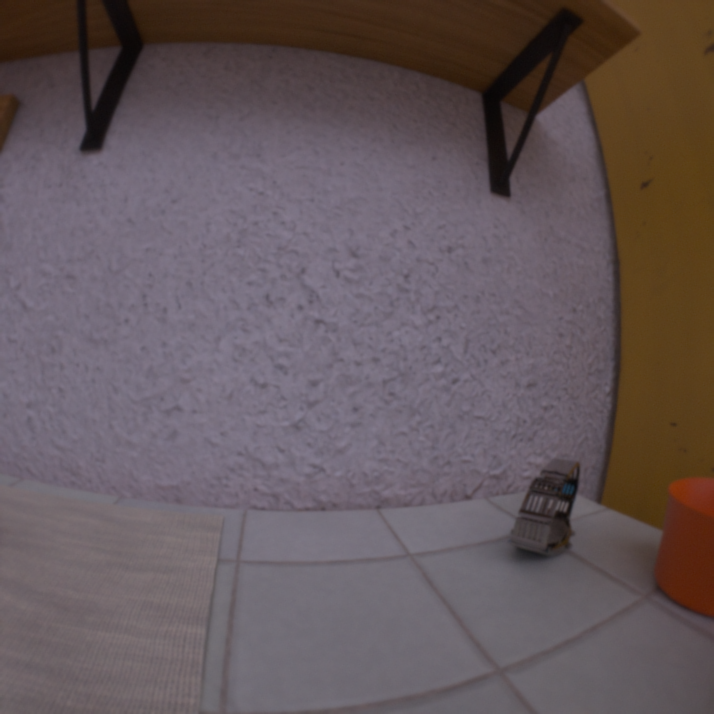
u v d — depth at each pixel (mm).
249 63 247
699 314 237
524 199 321
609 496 332
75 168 212
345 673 93
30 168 197
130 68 212
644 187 288
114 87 209
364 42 248
